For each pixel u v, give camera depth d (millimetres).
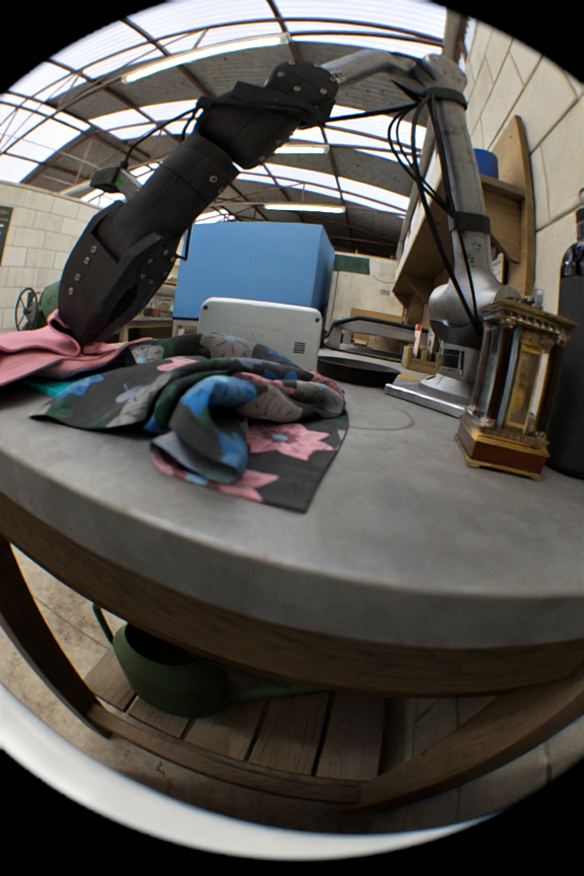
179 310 2817
